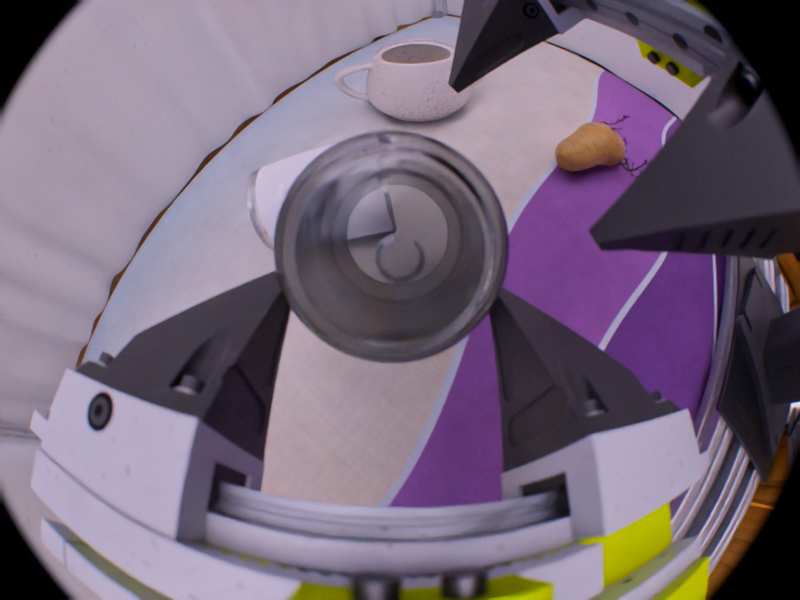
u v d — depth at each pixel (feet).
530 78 1.033
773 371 0.275
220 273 0.898
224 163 1.097
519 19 0.219
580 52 1.111
